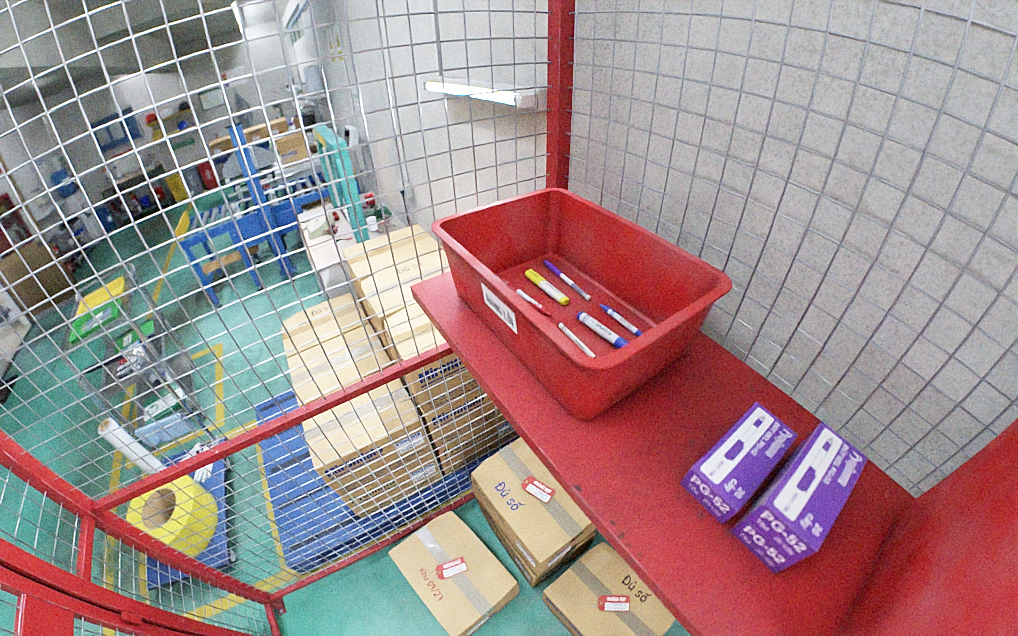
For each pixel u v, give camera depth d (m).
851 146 0.366
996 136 0.208
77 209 3.881
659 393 0.533
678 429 0.484
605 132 0.736
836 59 0.330
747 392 0.522
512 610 1.253
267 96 5.569
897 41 0.258
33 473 0.418
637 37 0.564
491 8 0.839
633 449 0.466
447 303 0.711
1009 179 0.211
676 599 0.321
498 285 0.494
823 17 0.316
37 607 0.293
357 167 2.608
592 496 0.421
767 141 0.467
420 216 2.041
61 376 2.156
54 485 0.463
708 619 0.300
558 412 0.517
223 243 3.781
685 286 0.561
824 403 0.530
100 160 4.289
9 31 0.722
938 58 0.228
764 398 0.511
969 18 0.161
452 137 1.337
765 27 0.385
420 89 1.405
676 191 0.652
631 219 0.781
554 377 0.495
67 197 3.700
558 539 1.055
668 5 0.484
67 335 1.305
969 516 0.193
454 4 0.959
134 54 2.414
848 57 0.317
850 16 0.288
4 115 2.402
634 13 0.542
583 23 0.641
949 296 0.314
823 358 0.511
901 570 0.240
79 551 0.464
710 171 0.574
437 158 1.532
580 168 0.848
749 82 0.447
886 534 0.323
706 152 0.564
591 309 0.679
